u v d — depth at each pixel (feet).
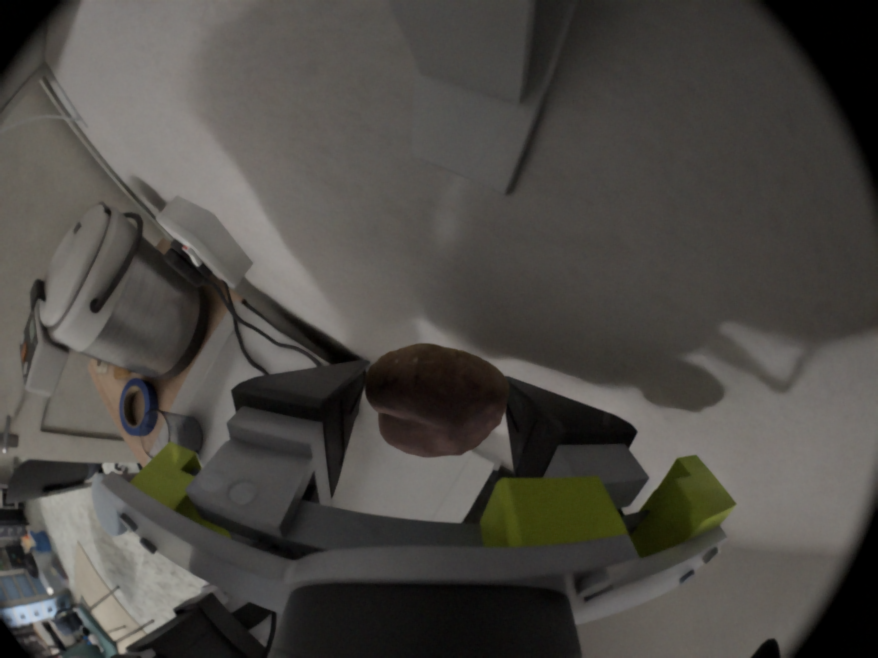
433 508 1.073
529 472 0.243
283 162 0.281
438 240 0.283
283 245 0.552
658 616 0.876
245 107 0.207
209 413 1.156
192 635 0.273
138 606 2.282
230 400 1.180
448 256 0.299
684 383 0.217
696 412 0.234
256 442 0.187
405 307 0.497
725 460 0.250
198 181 0.463
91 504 2.893
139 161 0.538
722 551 0.765
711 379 0.181
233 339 1.268
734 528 0.454
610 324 0.234
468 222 0.236
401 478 1.109
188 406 1.161
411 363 0.296
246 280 1.373
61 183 0.642
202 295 1.392
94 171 0.874
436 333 0.526
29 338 0.436
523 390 0.315
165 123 0.281
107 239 0.631
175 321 1.128
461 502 1.081
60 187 0.649
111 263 0.664
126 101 0.230
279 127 0.224
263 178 0.337
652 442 0.377
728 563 0.647
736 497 0.299
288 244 0.531
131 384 1.214
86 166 0.782
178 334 1.169
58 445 1.142
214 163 0.355
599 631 1.242
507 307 0.321
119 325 0.788
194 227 0.601
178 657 0.187
